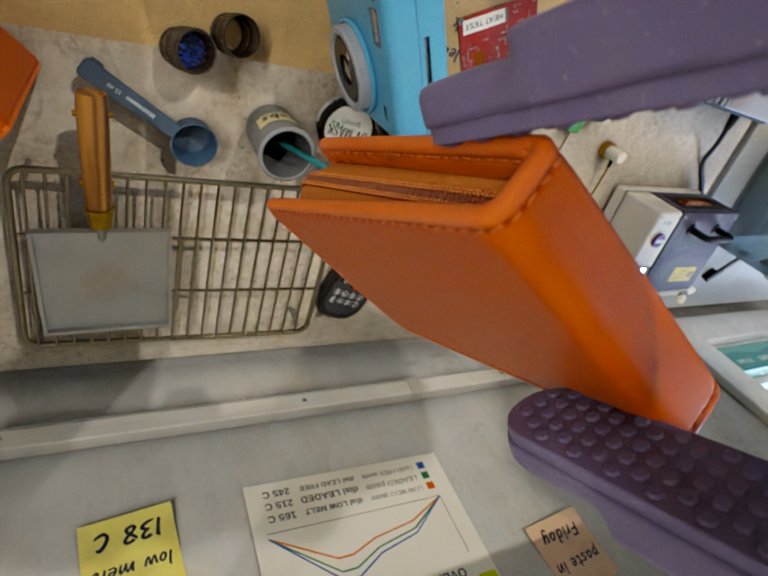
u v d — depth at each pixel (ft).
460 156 0.310
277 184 1.489
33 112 1.235
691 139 2.279
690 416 0.331
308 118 1.524
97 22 1.176
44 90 1.217
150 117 1.276
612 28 0.183
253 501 1.541
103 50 1.218
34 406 1.614
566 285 0.258
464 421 2.060
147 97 1.317
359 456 1.788
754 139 2.468
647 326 0.292
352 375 2.115
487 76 0.248
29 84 1.063
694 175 2.446
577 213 0.250
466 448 1.944
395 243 0.349
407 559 1.514
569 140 1.990
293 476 1.654
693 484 0.272
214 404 1.744
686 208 2.172
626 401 0.325
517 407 0.385
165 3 1.209
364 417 1.943
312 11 1.349
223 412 1.727
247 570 1.376
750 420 2.575
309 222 0.462
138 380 1.808
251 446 1.707
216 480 1.572
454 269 0.317
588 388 0.353
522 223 0.237
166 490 1.503
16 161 1.282
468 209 0.246
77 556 1.294
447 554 1.559
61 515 1.366
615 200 2.243
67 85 1.230
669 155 2.283
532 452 0.348
